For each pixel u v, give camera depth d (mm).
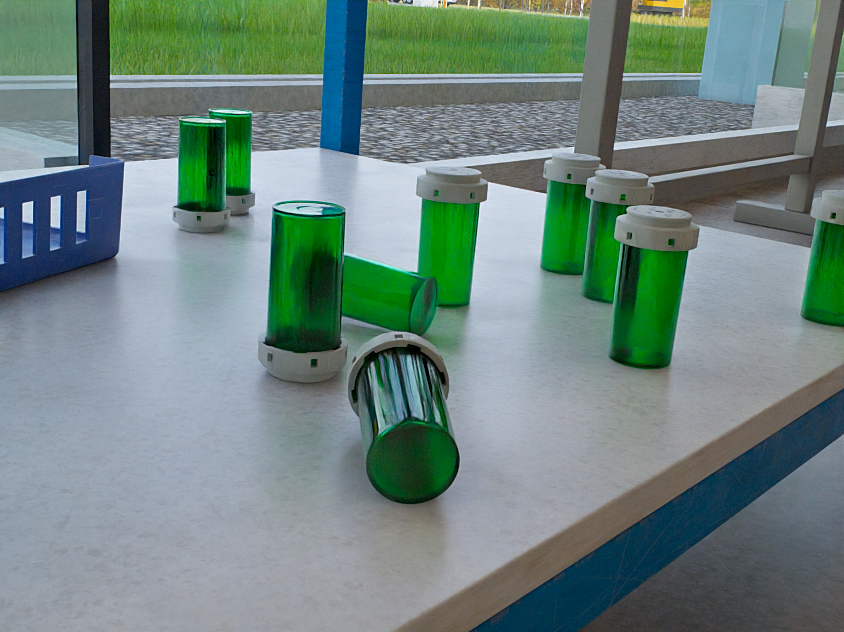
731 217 2169
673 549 471
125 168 1039
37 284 634
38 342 536
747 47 5905
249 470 413
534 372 549
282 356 500
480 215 944
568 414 495
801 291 761
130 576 333
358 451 437
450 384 522
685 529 476
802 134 2017
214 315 601
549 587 386
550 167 740
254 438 442
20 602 315
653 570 459
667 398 526
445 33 12270
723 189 2455
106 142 1177
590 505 406
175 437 437
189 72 5056
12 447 416
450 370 542
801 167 1988
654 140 2234
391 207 949
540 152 1910
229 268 703
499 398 509
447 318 630
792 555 799
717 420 502
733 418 506
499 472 428
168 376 504
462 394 510
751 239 932
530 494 411
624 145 2109
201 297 634
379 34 10750
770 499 890
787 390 551
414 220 901
